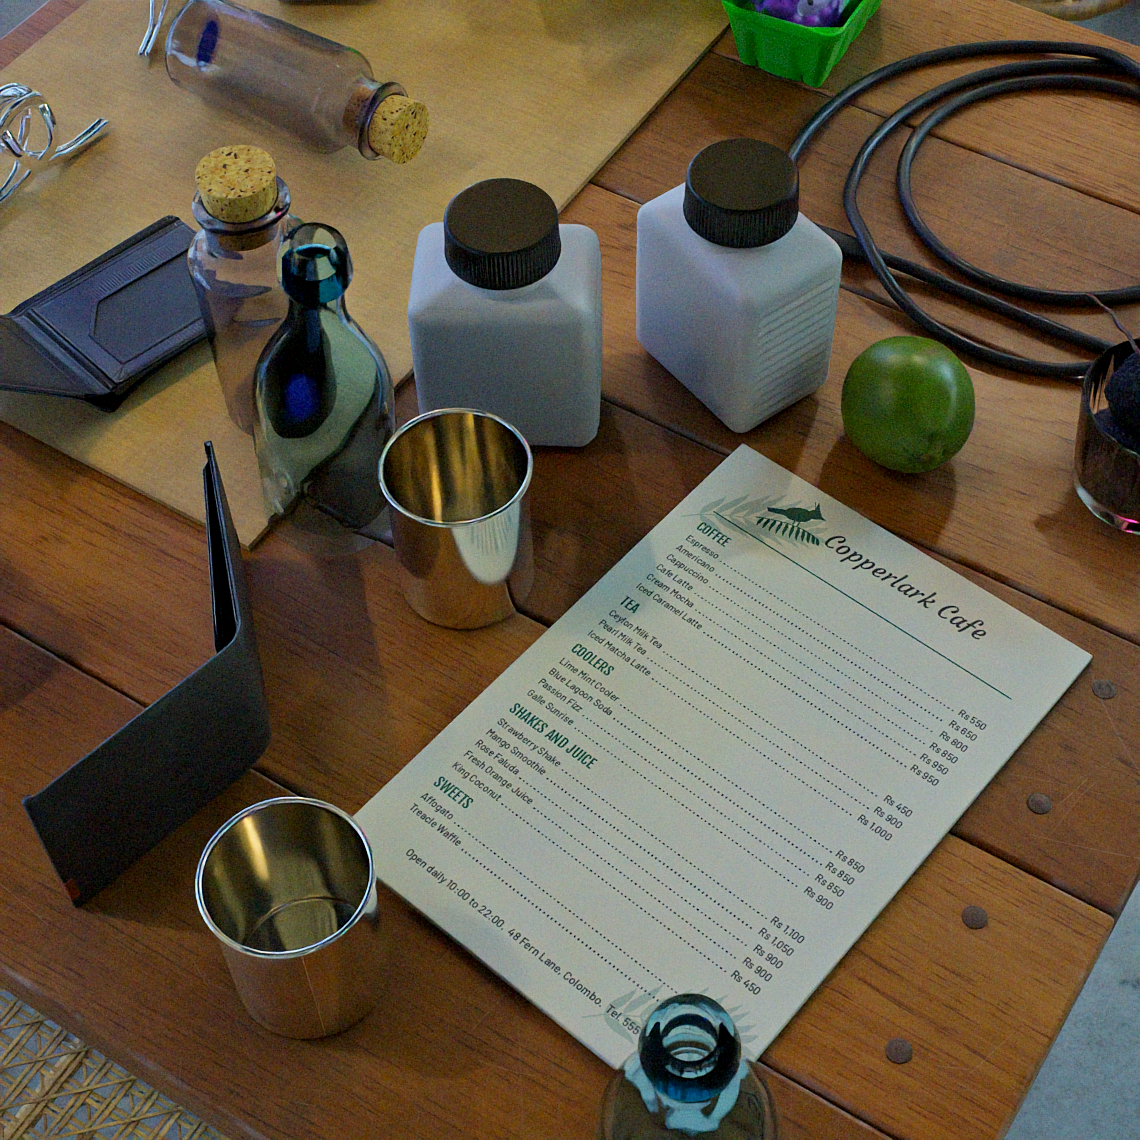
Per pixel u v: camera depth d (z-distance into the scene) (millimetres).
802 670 878
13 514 949
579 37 1150
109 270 1031
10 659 897
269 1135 759
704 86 1128
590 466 958
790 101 1118
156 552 933
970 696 867
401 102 1044
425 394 931
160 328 997
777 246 898
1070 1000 784
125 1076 1091
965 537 926
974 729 857
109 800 789
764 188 883
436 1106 764
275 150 1097
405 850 828
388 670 888
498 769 851
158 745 793
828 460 956
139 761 789
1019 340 1002
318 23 1164
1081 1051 1554
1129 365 911
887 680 873
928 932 803
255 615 909
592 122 1104
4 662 896
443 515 929
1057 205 1061
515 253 862
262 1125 761
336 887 808
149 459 962
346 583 919
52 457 970
